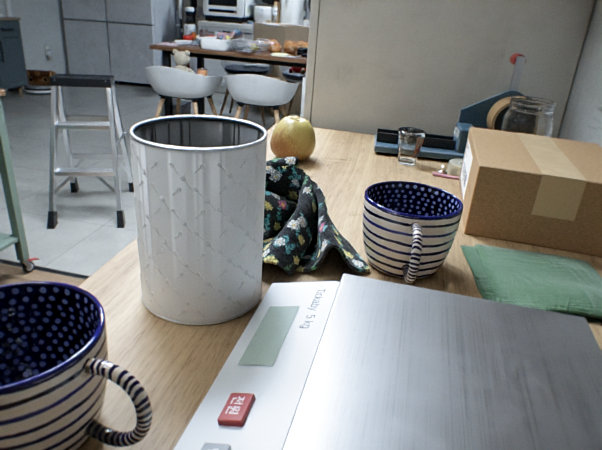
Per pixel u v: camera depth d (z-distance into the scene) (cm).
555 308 45.0
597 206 55.0
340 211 64.4
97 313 28.6
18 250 194.3
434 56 100.0
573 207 55.8
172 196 35.4
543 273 51.3
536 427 27.1
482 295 47.1
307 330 35.8
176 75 326.5
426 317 36.4
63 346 31.8
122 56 598.3
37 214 252.9
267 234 53.5
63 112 249.3
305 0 588.2
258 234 40.6
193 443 27.2
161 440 29.4
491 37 96.4
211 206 35.9
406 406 28.0
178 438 29.6
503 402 28.8
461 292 47.7
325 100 108.3
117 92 568.4
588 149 68.3
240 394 29.8
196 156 34.1
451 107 103.3
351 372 30.3
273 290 42.5
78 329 31.1
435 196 52.6
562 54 94.9
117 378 24.7
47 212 256.0
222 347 37.8
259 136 41.4
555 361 32.6
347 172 79.6
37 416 23.8
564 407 28.7
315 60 106.2
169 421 30.8
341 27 101.6
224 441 27.0
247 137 42.9
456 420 27.3
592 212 55.4
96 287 44.0
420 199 53.8
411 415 27.4
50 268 205.6
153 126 41.2
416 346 33.1
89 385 26.1
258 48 361.3
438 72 101.1
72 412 25.4
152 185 35.6
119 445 26.8
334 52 103.9
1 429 23.1
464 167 73.6
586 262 55.0
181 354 36.7
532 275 50.7
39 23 564.0
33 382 22.9
